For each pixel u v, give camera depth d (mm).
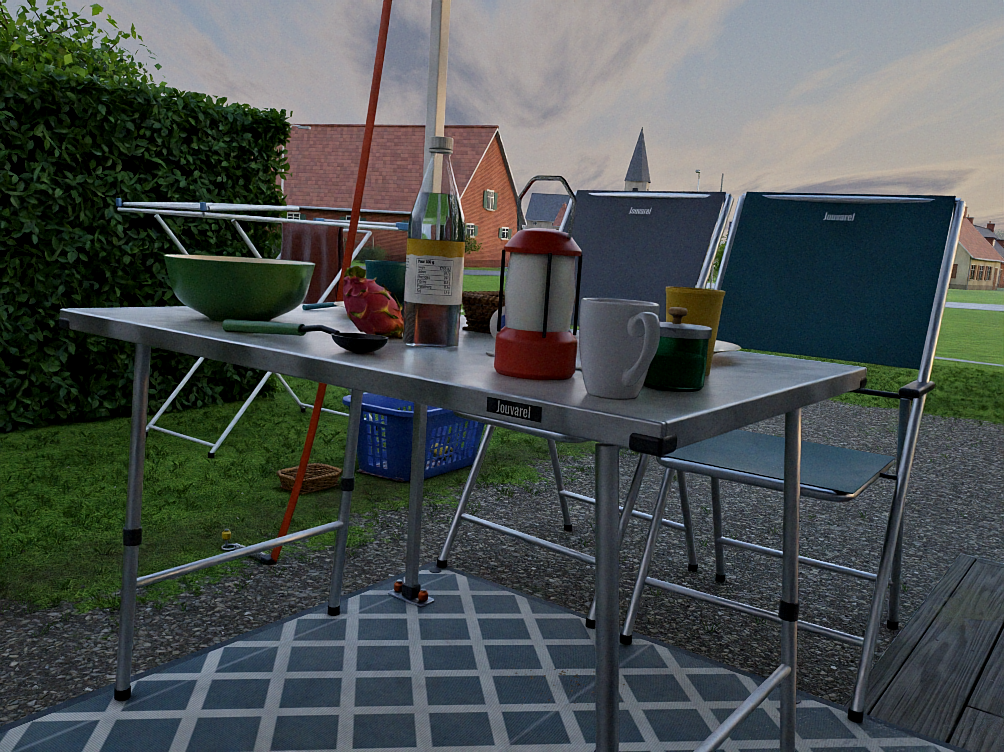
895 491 1802
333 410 4337
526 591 2232
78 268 3647
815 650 2005
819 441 4363
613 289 2367
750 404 984
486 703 1673
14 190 3418
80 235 3636
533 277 1019
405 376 1000
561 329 1040
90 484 2869
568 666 1841
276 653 1816
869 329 1949
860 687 1707
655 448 815
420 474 2086
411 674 1764
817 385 1174
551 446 2601
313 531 1898
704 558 2563
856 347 1947
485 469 3401
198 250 4046
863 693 1704
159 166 3891
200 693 1644
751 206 2186
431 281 1225
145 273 3867
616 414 841
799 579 2446
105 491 2825
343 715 1600
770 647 2005
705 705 1720
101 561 2251
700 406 921
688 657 1919
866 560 2642
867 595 2362
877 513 3155
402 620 2009
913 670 1941
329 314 1674
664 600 2233
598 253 2441
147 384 1494
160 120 3809
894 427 4884
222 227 4133
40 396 3582
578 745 1553
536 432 2022
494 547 2538
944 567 2628
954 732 1696
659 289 2275
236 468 3148
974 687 1921
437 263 1222
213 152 4135
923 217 1973
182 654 1794
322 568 2296
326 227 3746
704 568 2481
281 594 2117
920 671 1939
